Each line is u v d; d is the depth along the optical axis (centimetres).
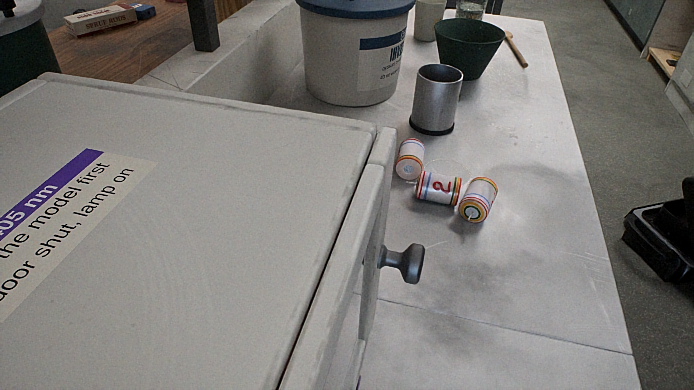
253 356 14.4
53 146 23.1
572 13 430.6
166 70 62.4
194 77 60.9
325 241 18.6
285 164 22.6
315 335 15.2
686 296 162.5
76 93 27.7
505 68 98.7
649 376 137.2
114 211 19.4
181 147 23.4
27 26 55.7
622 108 278.1
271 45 83.2
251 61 76.1
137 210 19.5
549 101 87.2
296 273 17.1
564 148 74.1
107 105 26.6
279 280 16.8
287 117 26.3
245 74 74.8
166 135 24.3
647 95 294.7
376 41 73.9
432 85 70.1
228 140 24.1
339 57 75.5
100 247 17.8
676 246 163.5
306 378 14.0
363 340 33.9
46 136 23.8
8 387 13.1
